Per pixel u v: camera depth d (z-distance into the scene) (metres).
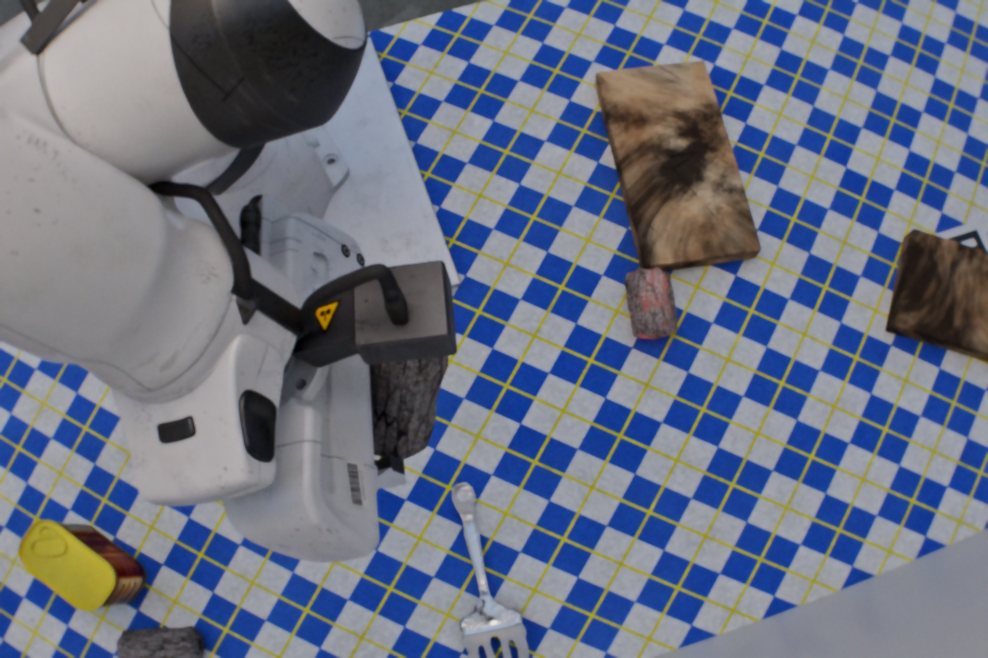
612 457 0.855
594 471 0.853
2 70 0.339
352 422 0.479
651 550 0.831
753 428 0.857
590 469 0.853
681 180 0.893
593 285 0.899
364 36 0.366
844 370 0.867
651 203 0.888
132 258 0.329
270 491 0.420
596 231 0.914
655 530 0.836
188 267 0.360
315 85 0.343
